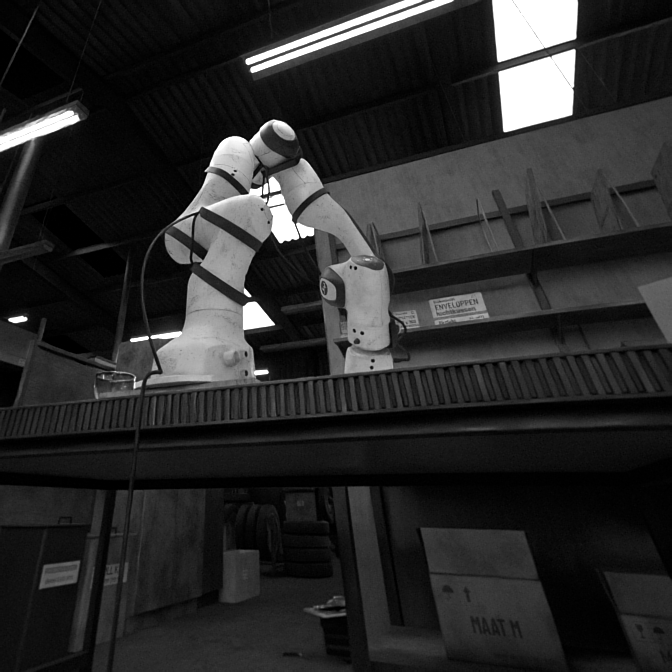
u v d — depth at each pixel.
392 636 1.761
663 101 2.725
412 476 1.468
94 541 2.764
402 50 6.678
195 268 0.870
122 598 2.848
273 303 11.527
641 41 6.330
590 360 0.448
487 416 0.488
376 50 6.710
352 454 0.997
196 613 3.383
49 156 8.803
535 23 6.246
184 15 6.294
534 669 1.424
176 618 3.229
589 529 1.907
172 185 8.340
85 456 1.050
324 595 4.131
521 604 1.503
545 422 0.466
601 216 2.384
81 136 8.313
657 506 1.865
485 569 1.575
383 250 2.965
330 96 7.349
